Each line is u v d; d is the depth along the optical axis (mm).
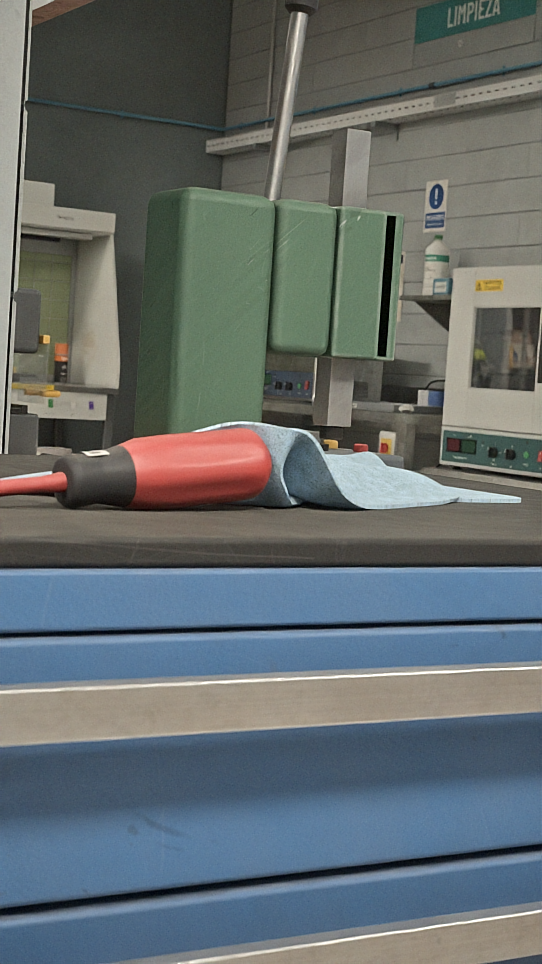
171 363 1291
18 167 1097
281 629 607
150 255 1326
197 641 584
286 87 1427
